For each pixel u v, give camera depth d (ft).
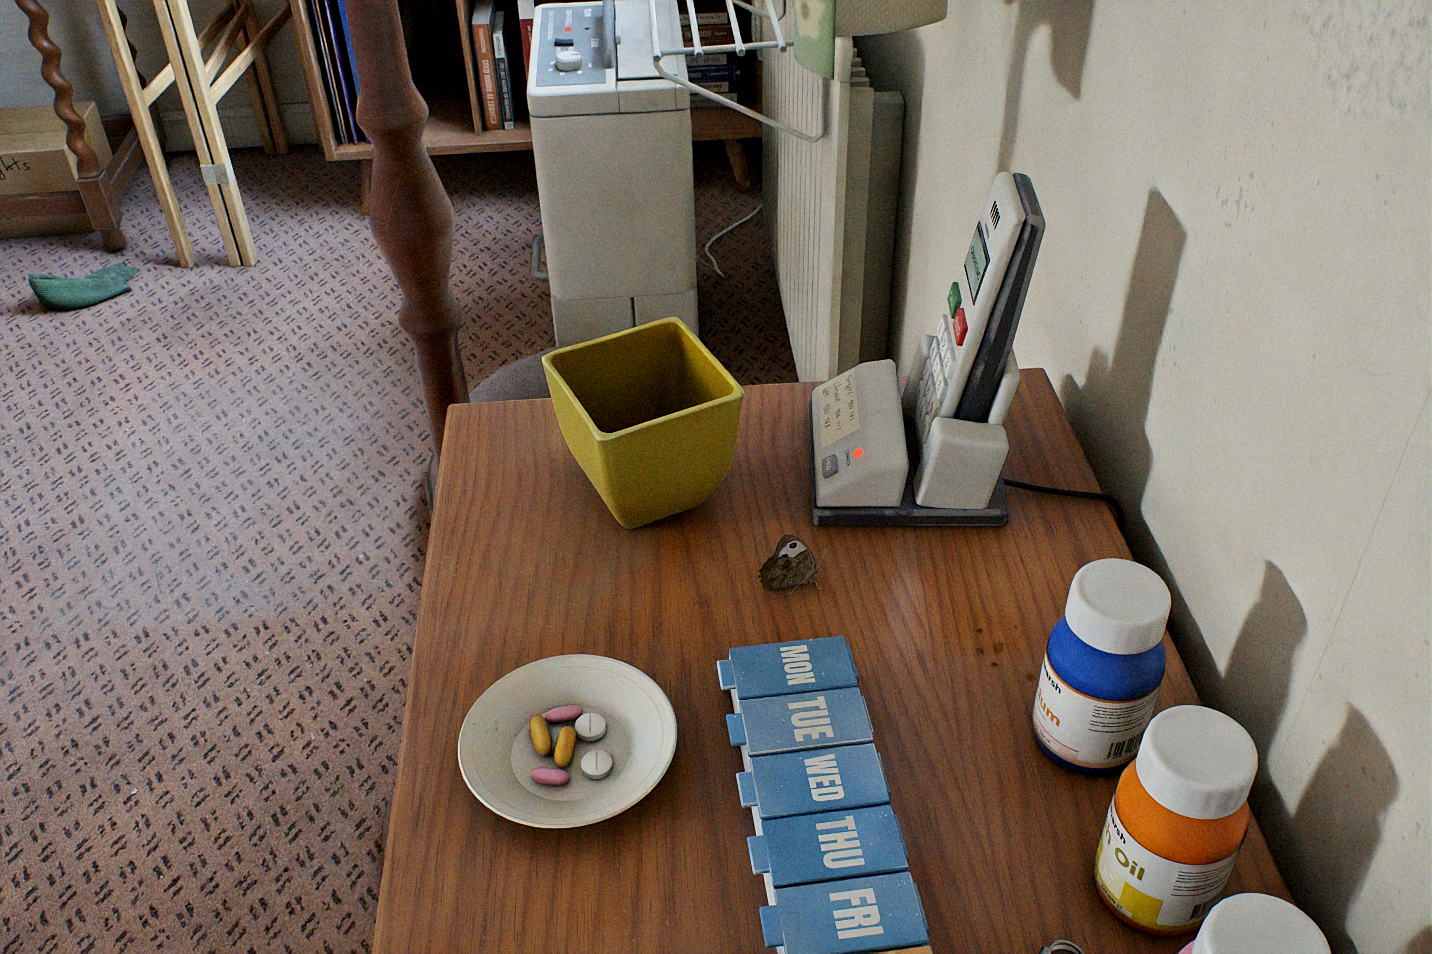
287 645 5.200
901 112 4.425
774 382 6.527
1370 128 1.619
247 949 4.167
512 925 1.822
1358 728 1.743
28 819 4.570
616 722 2.080
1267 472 1.961
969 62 3.542
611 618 2.281
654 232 5.859
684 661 2.199
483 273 7.408
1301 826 1.923
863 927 1.698
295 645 5.199
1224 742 1.646
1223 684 2.168
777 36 4.081
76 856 4.449
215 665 5.124
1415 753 1.610
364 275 7.420
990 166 3.402
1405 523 1.601
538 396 5.941
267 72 8.313
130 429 6.335
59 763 4.761
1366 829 1.738
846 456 2.432
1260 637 2.020
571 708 2.078
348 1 2.643
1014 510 2.480
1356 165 1.657
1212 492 2.163
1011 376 2.317
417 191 2.896
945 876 1.868
